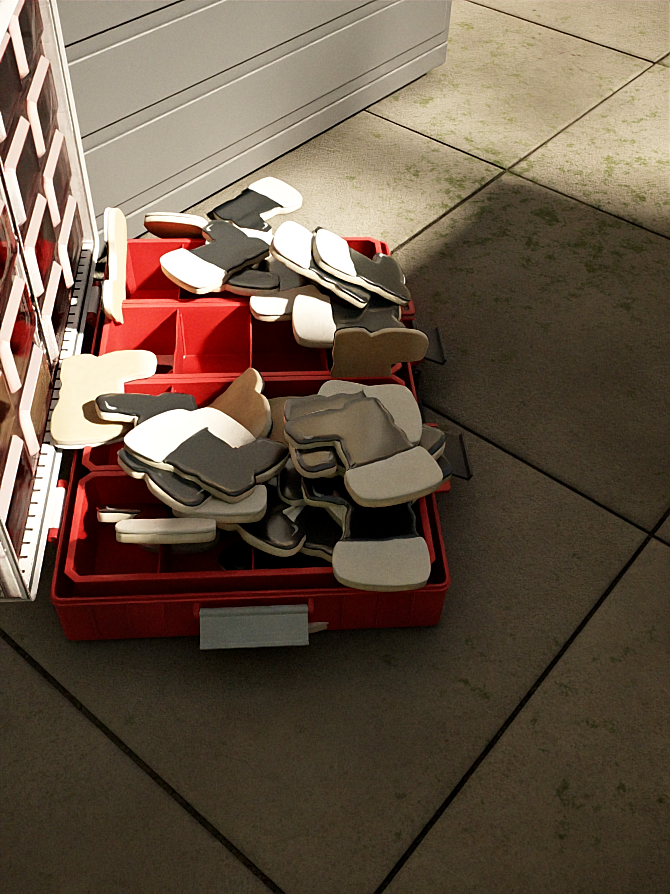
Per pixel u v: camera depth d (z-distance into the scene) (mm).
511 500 771
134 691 644
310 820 586
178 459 641
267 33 978
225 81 970
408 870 567
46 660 660
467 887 561
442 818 590
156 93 900
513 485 782
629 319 939
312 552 640
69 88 792
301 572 634
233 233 878
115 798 594
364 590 640
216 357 868
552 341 912
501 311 943
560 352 901
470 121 1213
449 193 1093
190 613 646
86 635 657
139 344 855
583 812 593
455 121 1212
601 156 1159
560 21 1438
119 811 589
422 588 644
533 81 1297
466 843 578
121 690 645
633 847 579
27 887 556
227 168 1039
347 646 672
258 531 638
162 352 864
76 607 631
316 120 1122
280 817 586
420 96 1258
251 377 736
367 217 1054
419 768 610
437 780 605
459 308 945
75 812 588
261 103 1024
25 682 649
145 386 760
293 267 783
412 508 708
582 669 664
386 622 673
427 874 565
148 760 611
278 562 701
